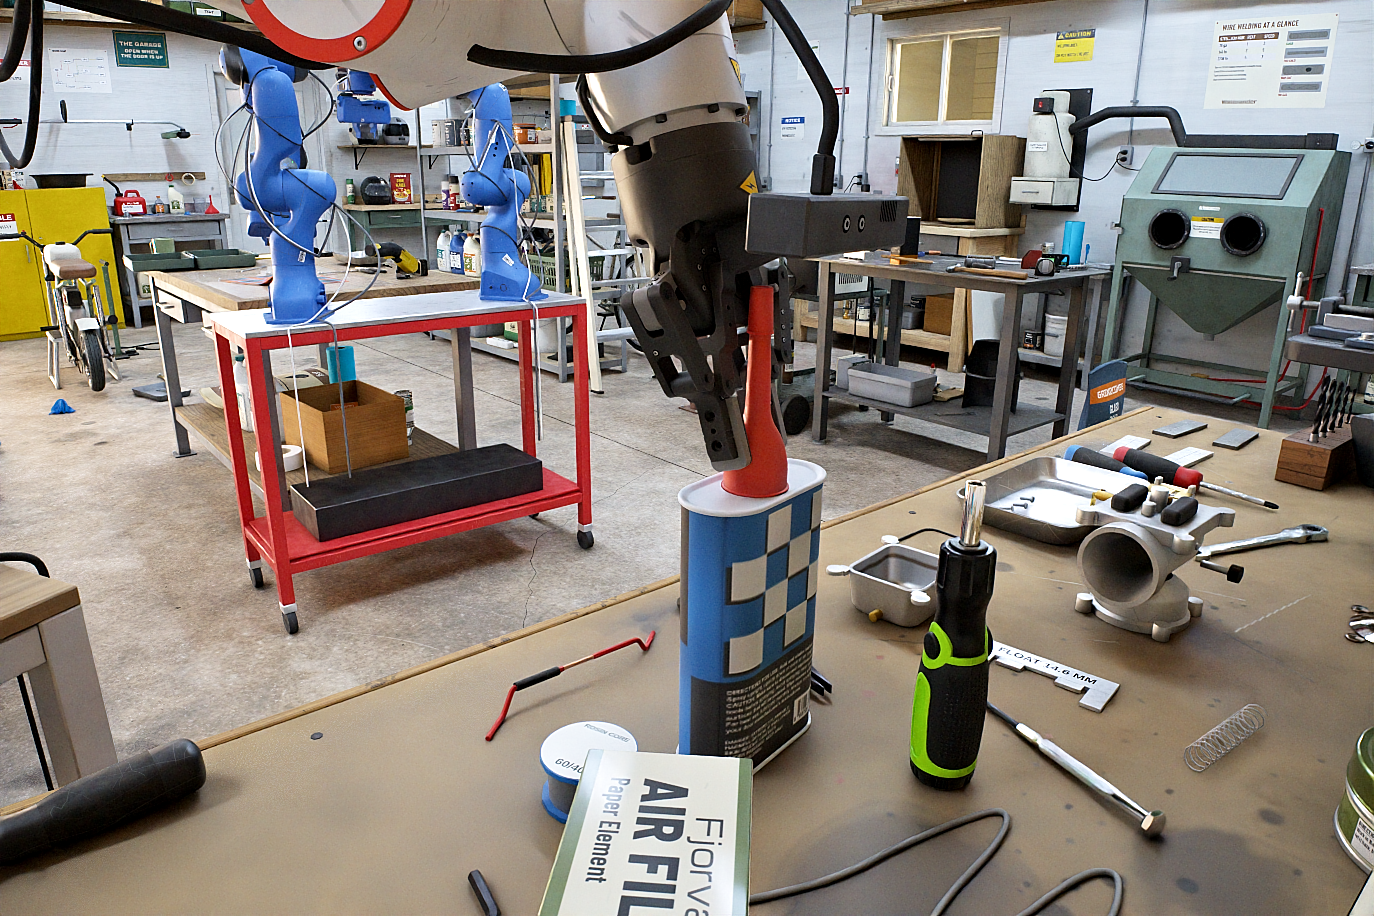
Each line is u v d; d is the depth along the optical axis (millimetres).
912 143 5858
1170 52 4931
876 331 6172
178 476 3711
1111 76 5208
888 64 6380
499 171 2650
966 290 5593
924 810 486
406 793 495
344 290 2823
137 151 7270
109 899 414
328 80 8115
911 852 455
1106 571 682
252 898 419
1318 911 411
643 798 300
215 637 2439
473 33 415
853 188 6815
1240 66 4675
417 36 369
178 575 2807
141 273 7238
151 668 2278
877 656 642
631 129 451
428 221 8614
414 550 3022
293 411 3190
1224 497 963
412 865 443
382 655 2367
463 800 491
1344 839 451
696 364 441
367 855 449
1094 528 854
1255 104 4659
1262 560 804
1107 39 5179
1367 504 945
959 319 5655
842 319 6498
